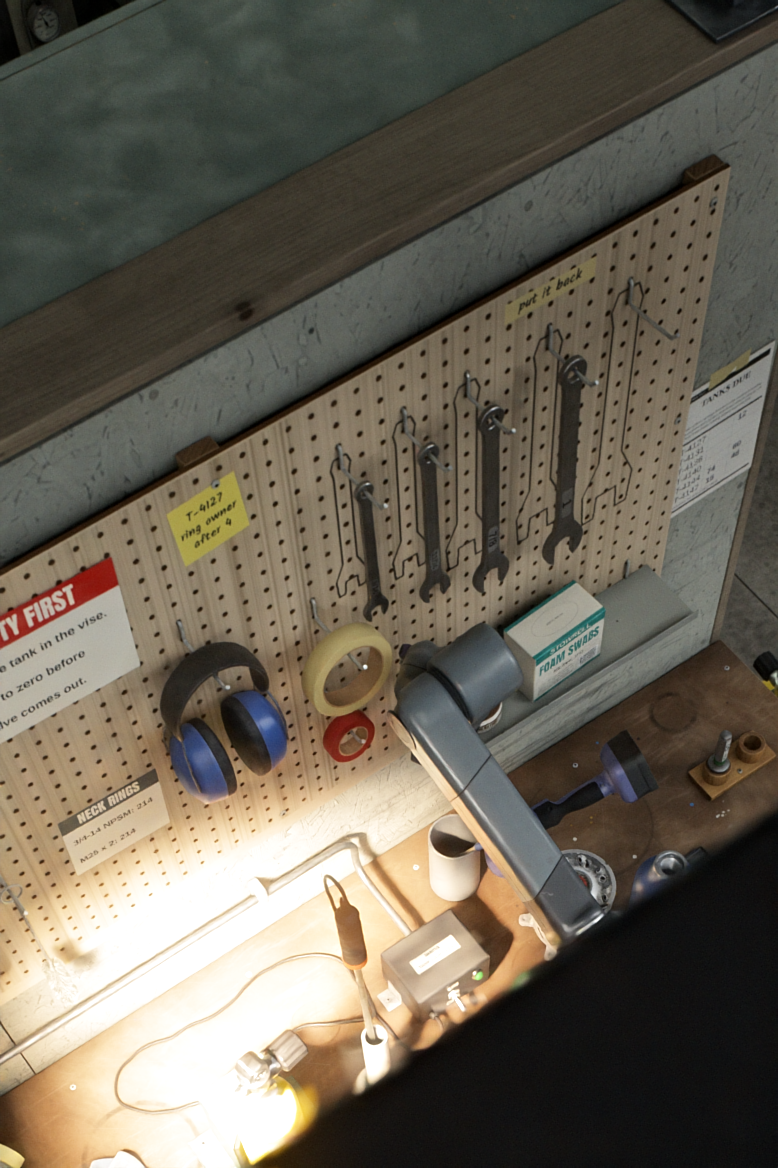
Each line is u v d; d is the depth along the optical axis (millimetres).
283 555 1521
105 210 1341
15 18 3196
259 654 1622
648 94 1370
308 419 1395
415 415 1478
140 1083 2074
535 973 118
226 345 1304
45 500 1317
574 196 1414
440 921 2067
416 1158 112
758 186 1559
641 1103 113
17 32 3221
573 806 2042
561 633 1821
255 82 1393
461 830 2110
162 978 2095
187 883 1893
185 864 1856
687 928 118
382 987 2117
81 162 1362
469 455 1575
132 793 1677
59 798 1608
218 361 1312
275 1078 1783
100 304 1291
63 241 1329
